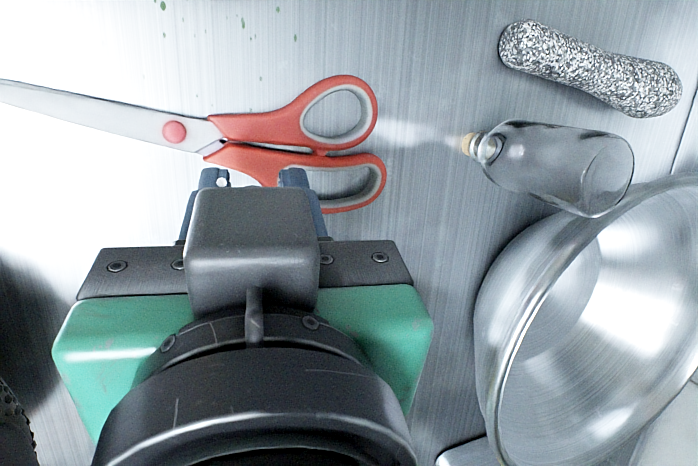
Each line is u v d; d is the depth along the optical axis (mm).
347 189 253
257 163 216
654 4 290
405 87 243
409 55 237
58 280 210
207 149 210
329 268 104
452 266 307
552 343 384
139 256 101
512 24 242
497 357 236
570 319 381
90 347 77
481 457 373
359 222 264
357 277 102
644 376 358
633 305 365
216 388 60
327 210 240
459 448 384
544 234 255
